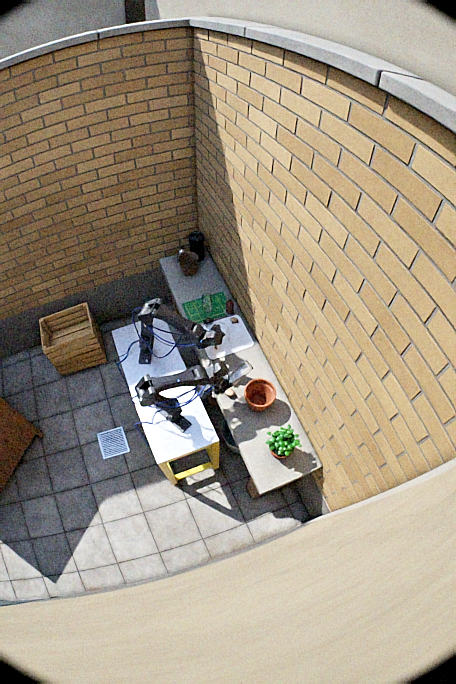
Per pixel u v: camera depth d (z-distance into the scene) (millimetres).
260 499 2200
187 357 2793
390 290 863
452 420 747
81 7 2627
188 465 2326
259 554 1058
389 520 490
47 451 2320
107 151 1764
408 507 503
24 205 1791
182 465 2324
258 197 1427
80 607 767
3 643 268
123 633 329
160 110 1675
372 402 1104
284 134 1049
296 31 871
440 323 718
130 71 1401
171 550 1989
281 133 1062
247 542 2032
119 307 2886
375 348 1010
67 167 1736
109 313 2893
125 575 1866
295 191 1138
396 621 126
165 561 1943
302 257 1262
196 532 2066
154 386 1447
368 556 326
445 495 399
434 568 173
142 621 400
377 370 1029
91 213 2070
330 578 311
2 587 1666
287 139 1046
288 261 1380
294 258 1330
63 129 1527
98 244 2293
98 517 2083
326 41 743
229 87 1250
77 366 2644
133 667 180
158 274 2764
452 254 618
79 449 2349
